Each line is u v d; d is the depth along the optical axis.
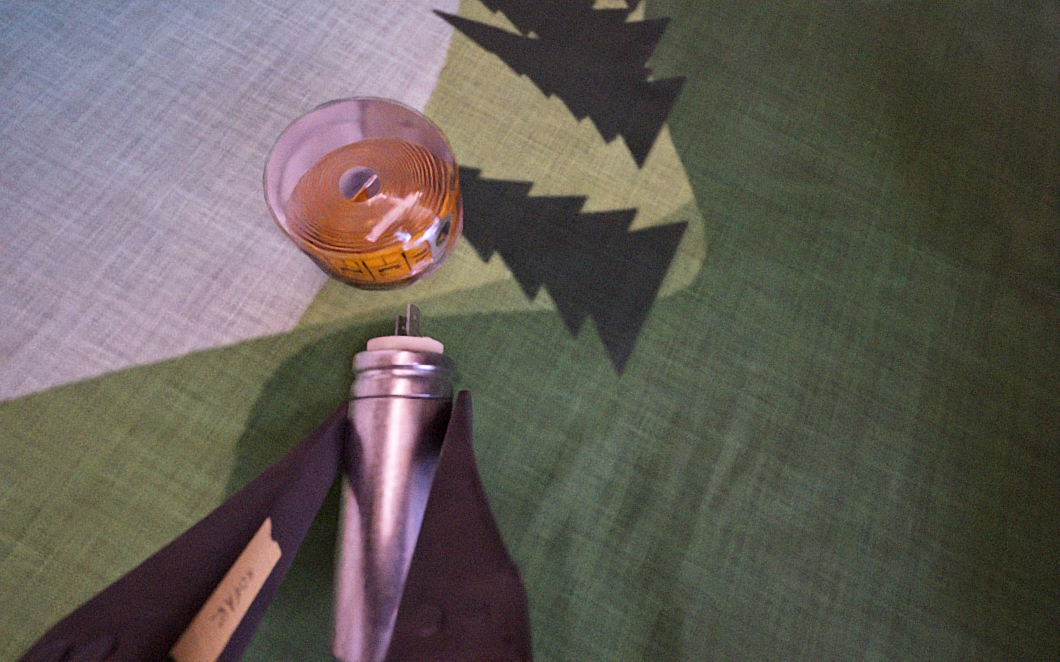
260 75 0.184
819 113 0.208
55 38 0.179
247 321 0.156
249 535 0.085
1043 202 0.207
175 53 0.182
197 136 0.173
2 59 0.174
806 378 0.171
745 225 0.187
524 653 0.059
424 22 0.199
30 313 0.150
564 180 0.184
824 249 0.188
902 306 0.184
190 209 0.165
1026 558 0.161
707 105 0.202
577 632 0.141
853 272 0.186
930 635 0.151
